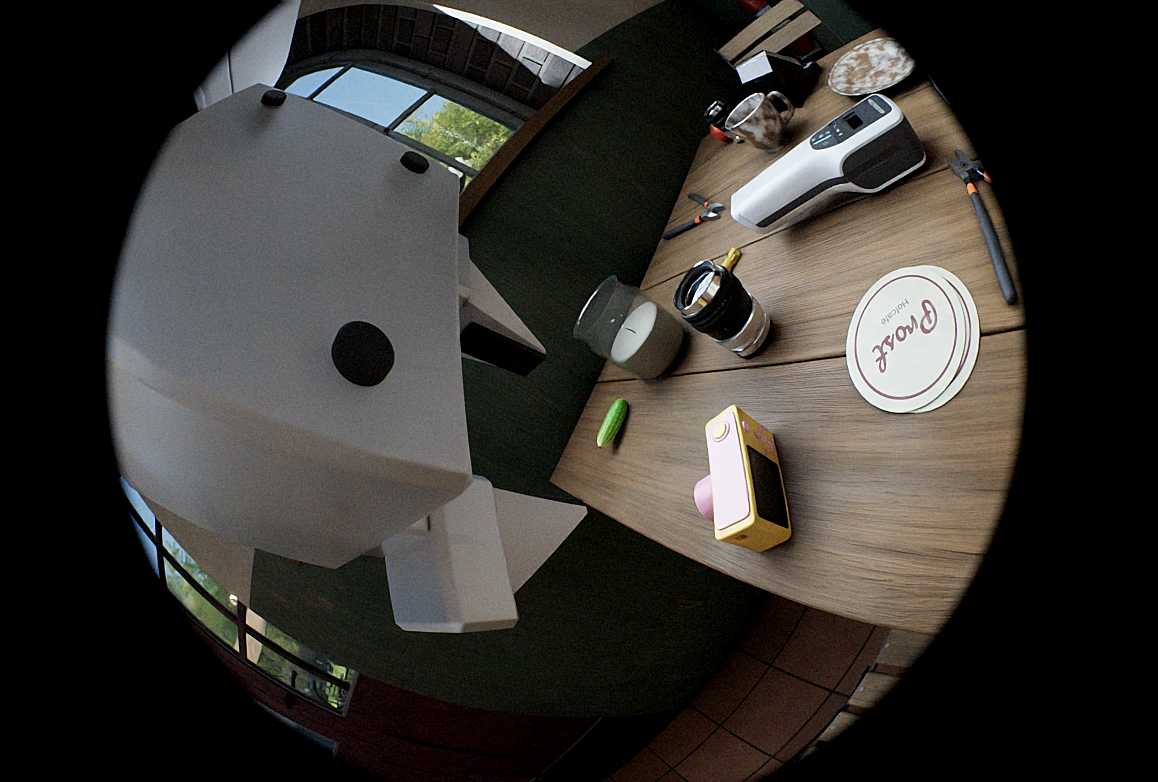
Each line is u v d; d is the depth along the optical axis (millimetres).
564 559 554
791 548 156
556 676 521
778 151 362
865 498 128
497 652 491
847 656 370
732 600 686
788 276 271
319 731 399
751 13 792
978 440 68
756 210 273
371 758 446
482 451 527
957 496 70
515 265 568
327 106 697
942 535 69
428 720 608
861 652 343
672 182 706
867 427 148
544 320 578
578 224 614
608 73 689
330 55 657
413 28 640
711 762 371
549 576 542
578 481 424
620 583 586
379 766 436
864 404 157
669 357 364
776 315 267
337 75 700
